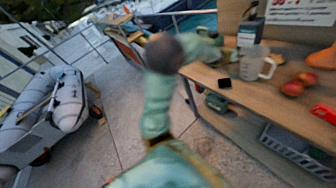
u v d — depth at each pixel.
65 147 1.998
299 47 0.643
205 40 0.685
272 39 0.756
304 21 0.592
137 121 1.808
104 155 1.614
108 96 2.585
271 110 0.488
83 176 1.514
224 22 0.934
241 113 1.180
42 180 1.705
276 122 0.455
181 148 0.231
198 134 1.348
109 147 1.673
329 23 0.533
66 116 1.338
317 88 0.478
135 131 1.696
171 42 0.155
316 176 0.742
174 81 0.192
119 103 2.274
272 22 0.698
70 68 2.443
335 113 0.365
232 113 1.213
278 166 0.837
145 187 0.177
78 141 1.982
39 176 1.776
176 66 0.169
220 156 1.133
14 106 2.037
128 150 1.534
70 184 1.503
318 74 0.513
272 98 0.518
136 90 2.357
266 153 0.909
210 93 1.193
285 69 0.587
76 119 1.380
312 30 0.591
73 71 2.332
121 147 1.602
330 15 0.516
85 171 1.553
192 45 0.187
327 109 0.380
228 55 0.362
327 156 0.775
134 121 1.830
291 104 0.475
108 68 3.670
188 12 1.310
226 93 0.620
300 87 0.448
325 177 0.721
